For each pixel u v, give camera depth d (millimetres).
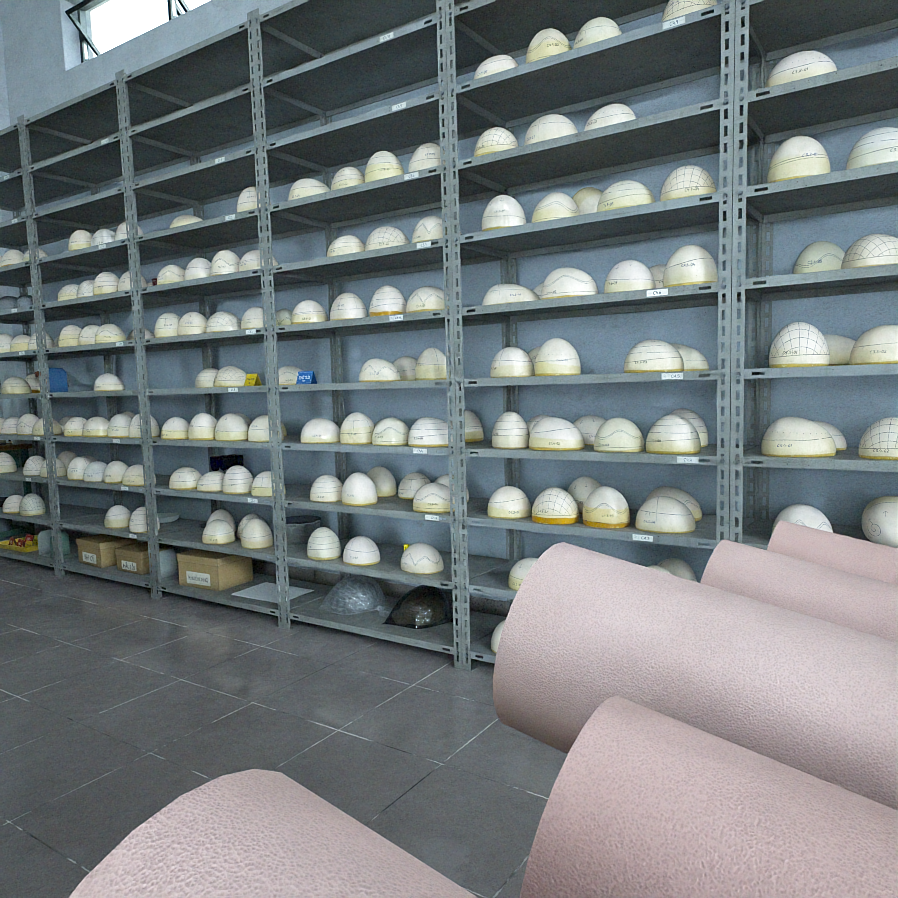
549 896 245
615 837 242
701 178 2284
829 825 233
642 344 2464
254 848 181
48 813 2007
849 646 353
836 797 247
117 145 4047
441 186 2772
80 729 2504
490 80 2619
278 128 3821
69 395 4375
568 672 389
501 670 412
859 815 239
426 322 3353
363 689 2763
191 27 4280
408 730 2423
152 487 3990
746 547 528
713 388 2815
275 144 3289
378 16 3254
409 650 3158
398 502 3265
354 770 2181
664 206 2317
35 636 3491
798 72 2104
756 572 498
